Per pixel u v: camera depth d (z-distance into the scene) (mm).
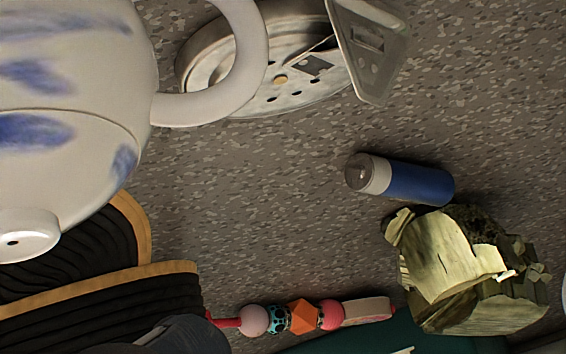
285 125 501
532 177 602
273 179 541
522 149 572
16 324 463
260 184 542
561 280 745
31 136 324
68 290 475
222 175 527
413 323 713
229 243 589
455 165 571
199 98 352
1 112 320
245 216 567
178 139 492
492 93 518
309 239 607
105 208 482
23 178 329
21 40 320
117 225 486
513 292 600
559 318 811
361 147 533
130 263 499
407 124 525
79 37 328
